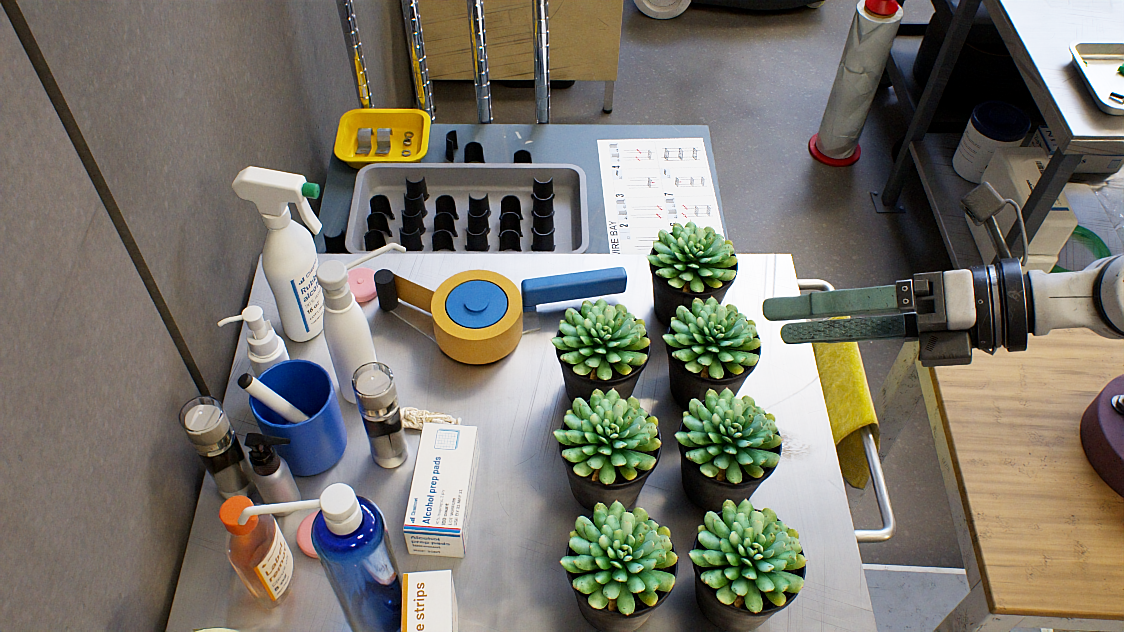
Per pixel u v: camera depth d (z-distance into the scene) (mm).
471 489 975
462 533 922
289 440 894
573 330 1020
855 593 940
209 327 1057
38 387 695
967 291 666
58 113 744
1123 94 1671
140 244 874
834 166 2663
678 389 1050
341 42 1769
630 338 994
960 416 1083
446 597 843
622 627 880
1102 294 650
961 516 1034
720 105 2829
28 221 681
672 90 2870
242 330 1136
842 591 941
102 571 797
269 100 1294
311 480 1010
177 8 963
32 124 687
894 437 1345
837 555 965
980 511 1007
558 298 1146
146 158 887
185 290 985
